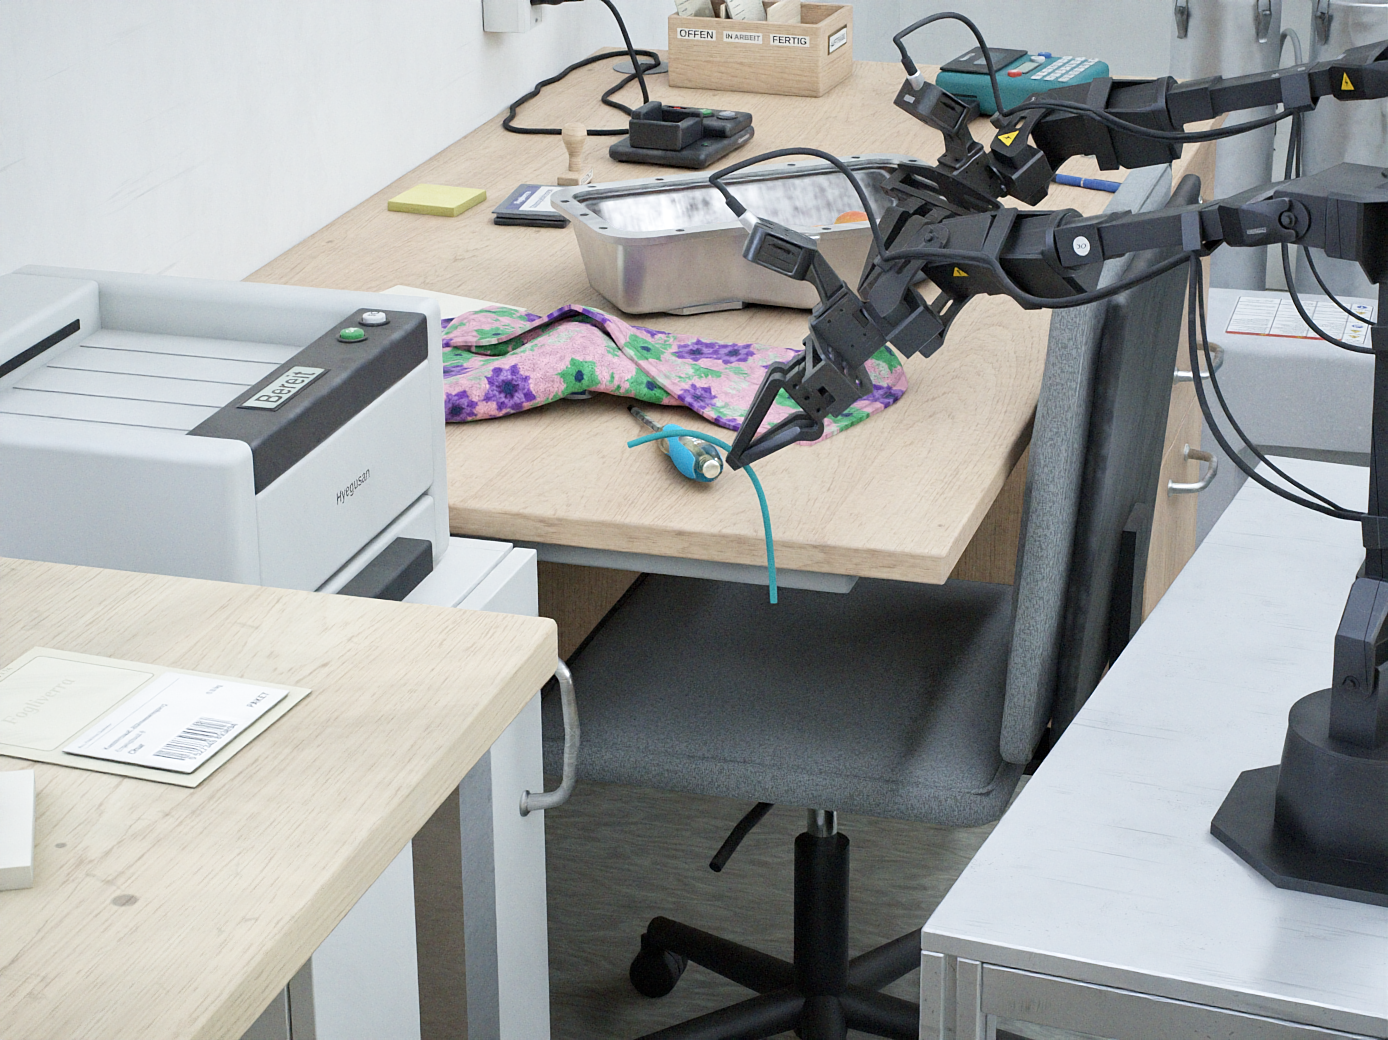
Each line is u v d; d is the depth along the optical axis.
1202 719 2.245
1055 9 5.387
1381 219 1.911
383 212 3.152
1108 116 2.434
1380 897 1.973
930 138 3.426
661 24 4.132
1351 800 2.001
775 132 3.458
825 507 2.340
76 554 1.970
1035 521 2.449
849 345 2.167
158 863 1.450
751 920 3.275
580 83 3.697
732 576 2.343
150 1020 1.313
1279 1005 1.871
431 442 2.237
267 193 2.975
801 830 3.473
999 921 1.960
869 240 2.789
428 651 1.683
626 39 3.478
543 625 1.716
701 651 2.775
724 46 3.634
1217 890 1.997
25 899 1.417
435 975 1.744
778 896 3.325
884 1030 2.881
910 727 2.627
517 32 3.477
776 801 2.585
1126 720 2.245
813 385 2.113
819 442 2.479
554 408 2.564
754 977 2.963
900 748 2.589
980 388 2.603
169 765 1.541
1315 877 1.993
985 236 2.119
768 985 2.944
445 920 1.729
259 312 2.242
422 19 3.313
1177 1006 1.901
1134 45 5.367
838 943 2.868
